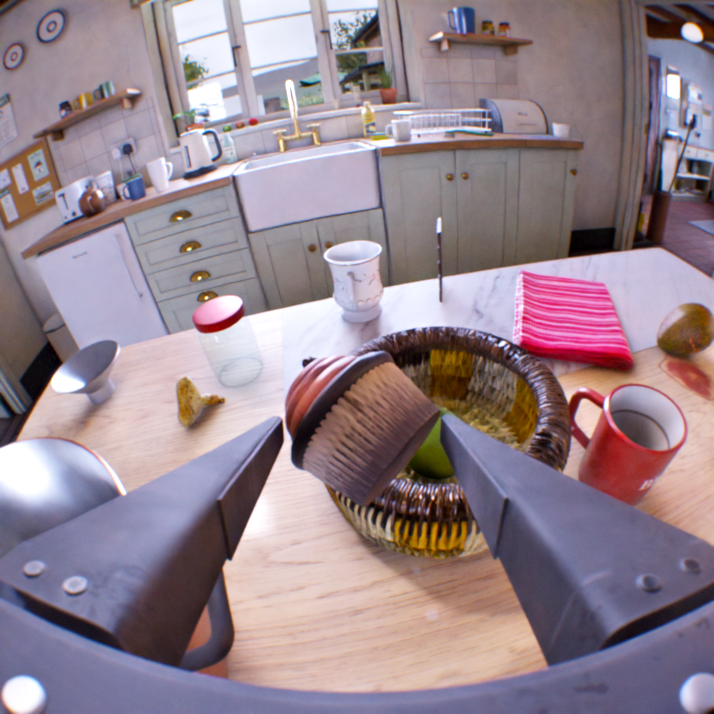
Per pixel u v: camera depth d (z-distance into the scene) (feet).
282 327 1.935
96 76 4.206
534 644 0.654
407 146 4.391
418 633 0.738
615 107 5.994
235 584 0.883
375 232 5.301
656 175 12.052
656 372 1.294
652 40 8.288
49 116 4.311
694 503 0.811
